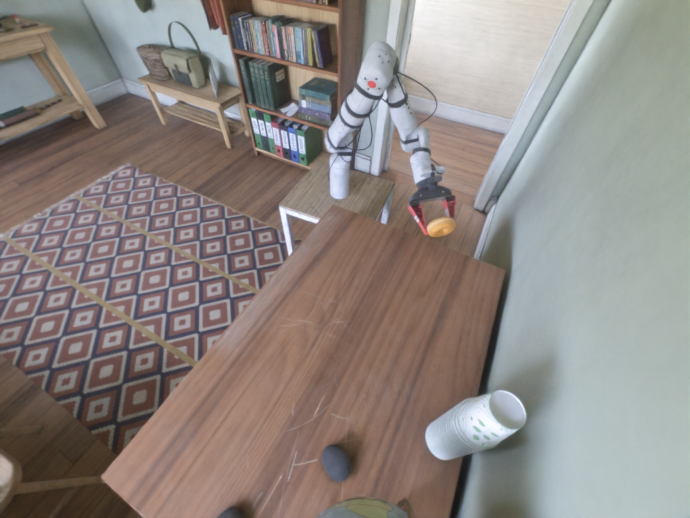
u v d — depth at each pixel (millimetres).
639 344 349
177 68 2575
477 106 3145
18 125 2600
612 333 402
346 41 1777
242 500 614
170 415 710
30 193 2394
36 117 2697
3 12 2542
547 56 1576
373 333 855
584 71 1241
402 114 936
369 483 637
